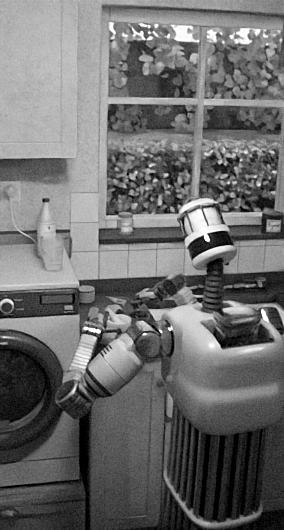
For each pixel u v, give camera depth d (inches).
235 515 82.71
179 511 87.12
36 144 100.62
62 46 97.26
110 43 586.48
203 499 82.95
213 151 223.21
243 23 122.01
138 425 106.61
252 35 639.82
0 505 104.29
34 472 107.09
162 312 121.26
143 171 215.95
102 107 121.03
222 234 81.56
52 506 106.43
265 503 116.53
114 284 123.95
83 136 115.54
